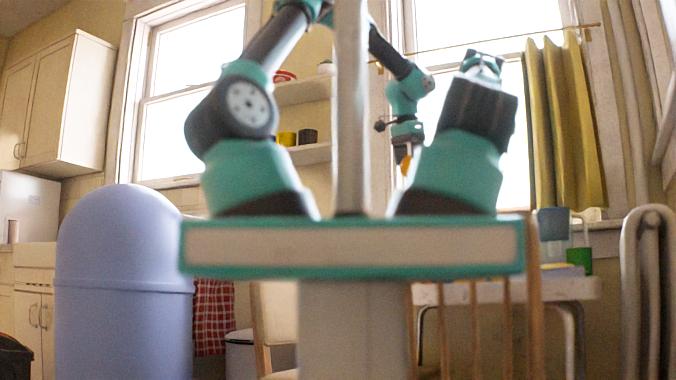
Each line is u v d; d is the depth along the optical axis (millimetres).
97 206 1535
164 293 1544
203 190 884
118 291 1463
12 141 3097
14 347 1912
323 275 735
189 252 745
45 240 3003
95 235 1484
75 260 1477
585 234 1714
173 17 3199
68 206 3197
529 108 2006
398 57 1366
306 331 800
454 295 1300
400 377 790
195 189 2703
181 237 751
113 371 1415
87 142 2977
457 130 871
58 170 3037
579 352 1689
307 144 2176
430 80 1399
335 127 870
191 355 1658
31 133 2985
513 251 726
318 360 775
